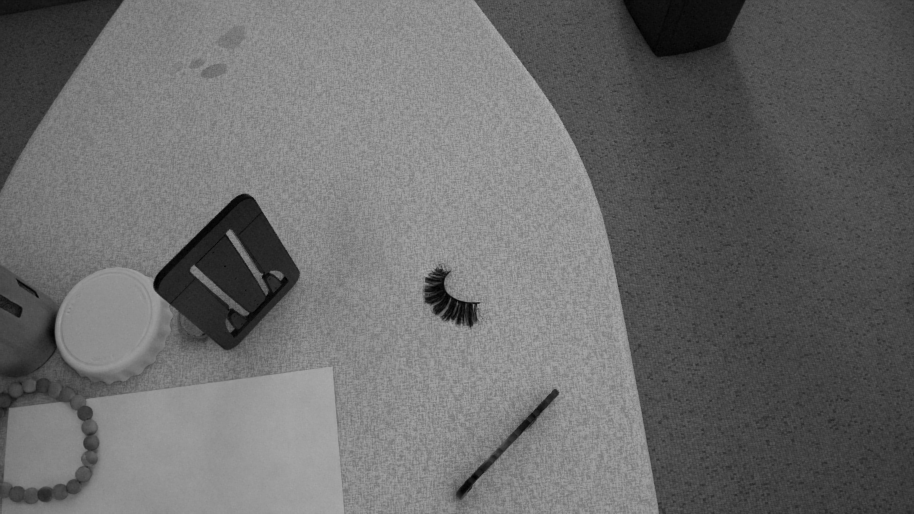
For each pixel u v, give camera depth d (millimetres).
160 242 375
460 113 405
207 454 327
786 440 1168
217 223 274
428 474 322
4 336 311
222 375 344
